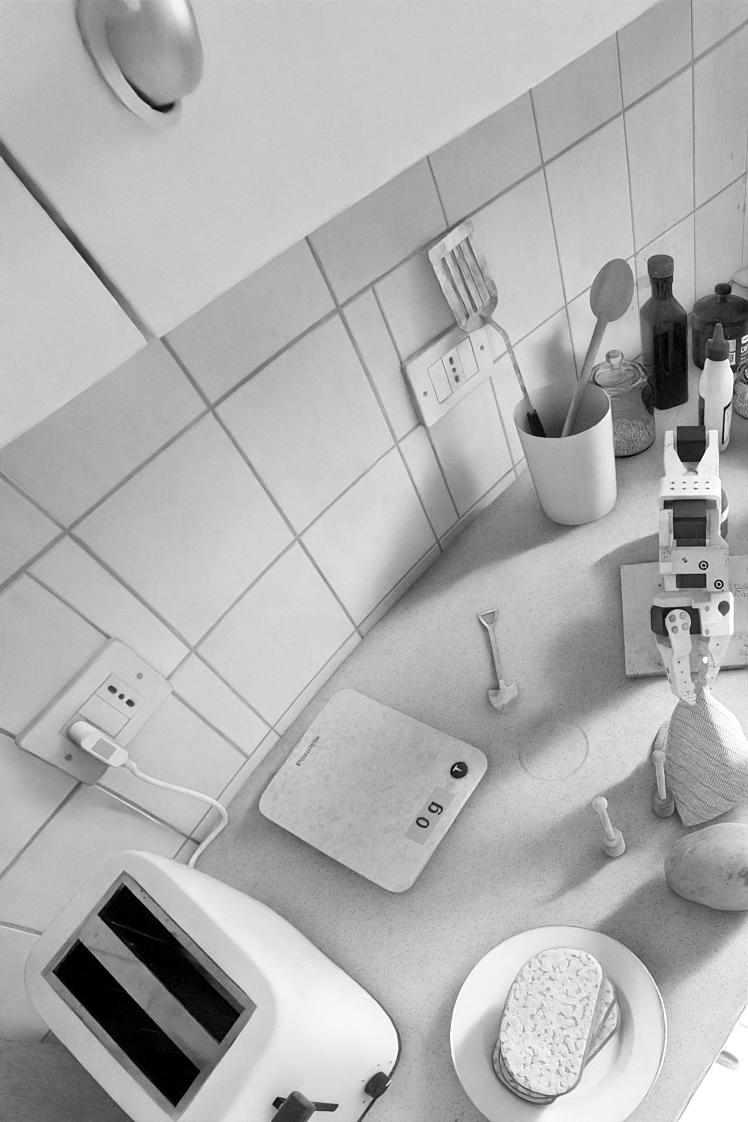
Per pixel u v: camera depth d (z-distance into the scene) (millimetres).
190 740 617
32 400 176
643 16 610
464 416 719
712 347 741
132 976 448
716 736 652
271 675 677
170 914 465
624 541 820
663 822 699
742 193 899
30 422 178
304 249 466
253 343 471
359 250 501
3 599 413
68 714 482
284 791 687
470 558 812
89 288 175
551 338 761
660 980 648
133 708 534
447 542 819
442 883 675
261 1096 440
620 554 813
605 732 732
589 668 758
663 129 706
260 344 476
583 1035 583
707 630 607
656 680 753
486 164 553
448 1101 608
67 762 499
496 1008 628
